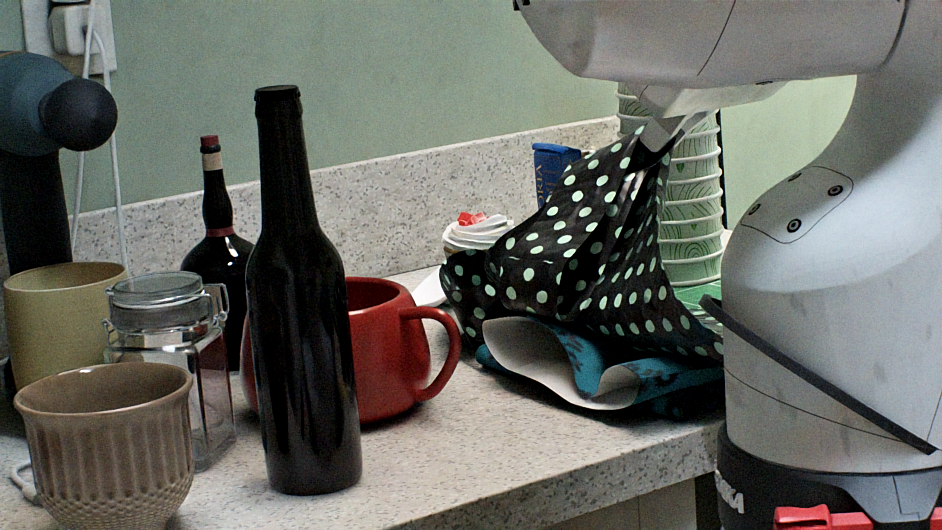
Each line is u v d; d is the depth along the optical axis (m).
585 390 1.101
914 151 0.629
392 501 0.971
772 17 0.599
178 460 0.921
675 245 1.368
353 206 1.466
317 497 0.986
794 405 0.643
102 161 1.351
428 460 1.033
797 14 0.600
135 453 0.899
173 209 1.375
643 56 0.610
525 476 0.994
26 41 1.298
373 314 1.089
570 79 1.590
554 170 1.366
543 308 1.124
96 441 0.892
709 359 1.035
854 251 0.622
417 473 1.013
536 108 1.573
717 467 0.695
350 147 1.472
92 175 1.348
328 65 1.449
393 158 1.481
